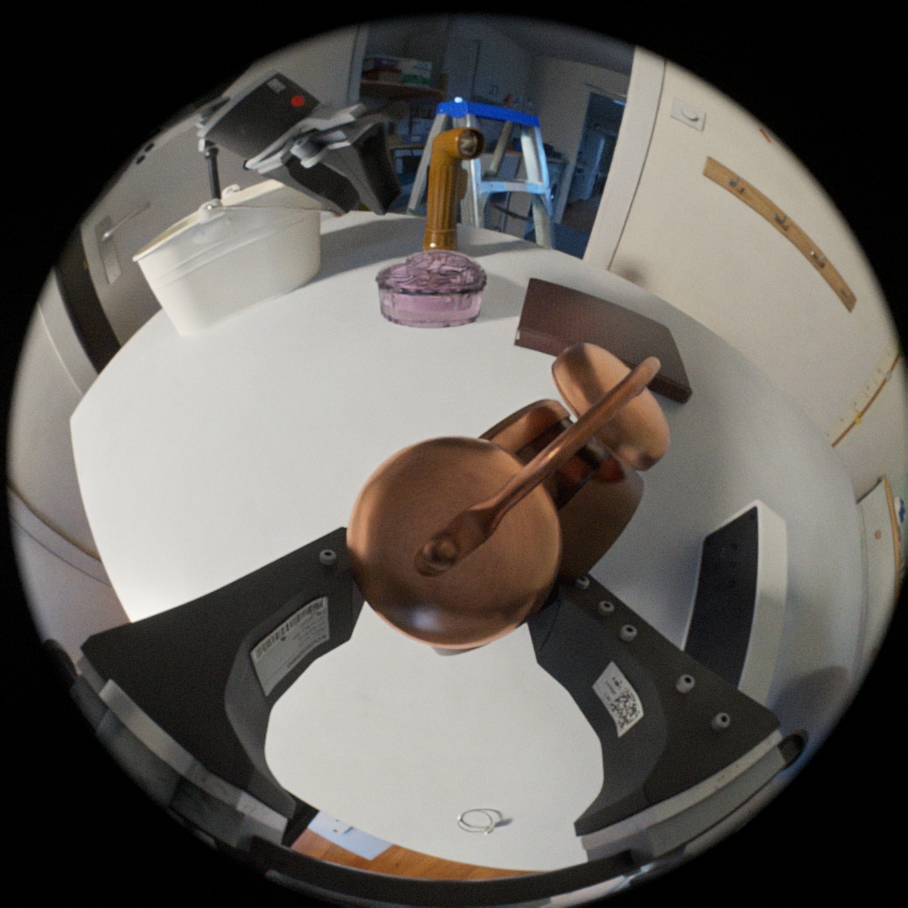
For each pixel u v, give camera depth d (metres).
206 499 0.189
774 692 0.125
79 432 0.194
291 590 0.057
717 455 0.256
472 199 0.687
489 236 0.462
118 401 0.227
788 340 0.498
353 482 0.209
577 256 2.411
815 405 0.540
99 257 0.165
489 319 0.316
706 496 0.229
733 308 0.570
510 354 0.288
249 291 0.291
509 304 0.336
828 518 0.234
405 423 0.237
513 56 0.864
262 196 0.193
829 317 0.323
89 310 0.339
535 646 0.085
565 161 2.111
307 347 0.275
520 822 0.098
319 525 0.192
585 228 3.123
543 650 0.078
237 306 0.297
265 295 0.311
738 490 0.237
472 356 0.282
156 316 0.325
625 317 0.322
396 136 0.856
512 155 1.650
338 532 0.085
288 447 0.218
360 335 0.287
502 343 0.296
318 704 0.135
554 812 0.102
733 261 0.469
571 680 0.069
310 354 0.270
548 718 0.142
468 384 0.263
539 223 0.923
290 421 0.230
